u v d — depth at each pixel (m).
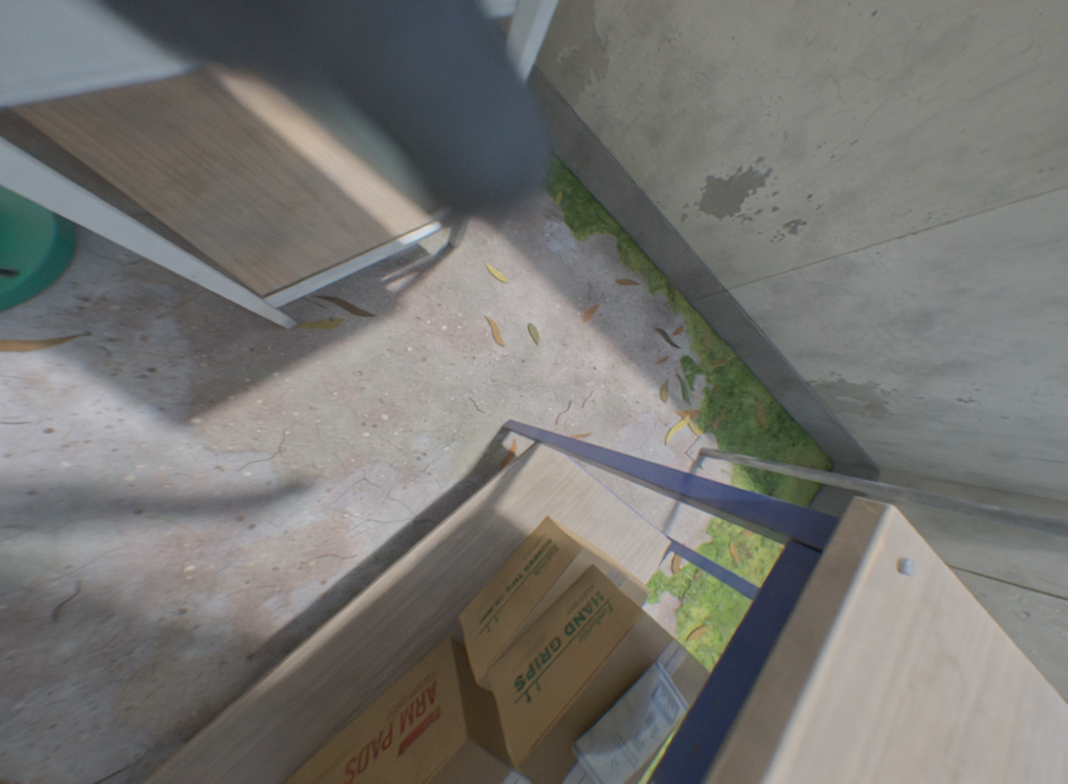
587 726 0.402
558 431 0.999
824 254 0.852
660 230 1.093
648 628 0.451
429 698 0.519
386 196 0.708
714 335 1.319
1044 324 0.703
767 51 0.631
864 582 0.182
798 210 0.809
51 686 0.566
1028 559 0.942
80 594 0.591
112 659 0.597
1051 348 0.728
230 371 0.709
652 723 0.405
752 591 0.647
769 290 1.033
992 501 1.097
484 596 0.632
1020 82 0.499
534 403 0.979
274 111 0.643
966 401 0.935
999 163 0.570
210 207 0.586
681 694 0.459
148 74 0.231
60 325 0.619
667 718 0.418
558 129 1.025
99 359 0.634
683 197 0.960
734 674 0.190
